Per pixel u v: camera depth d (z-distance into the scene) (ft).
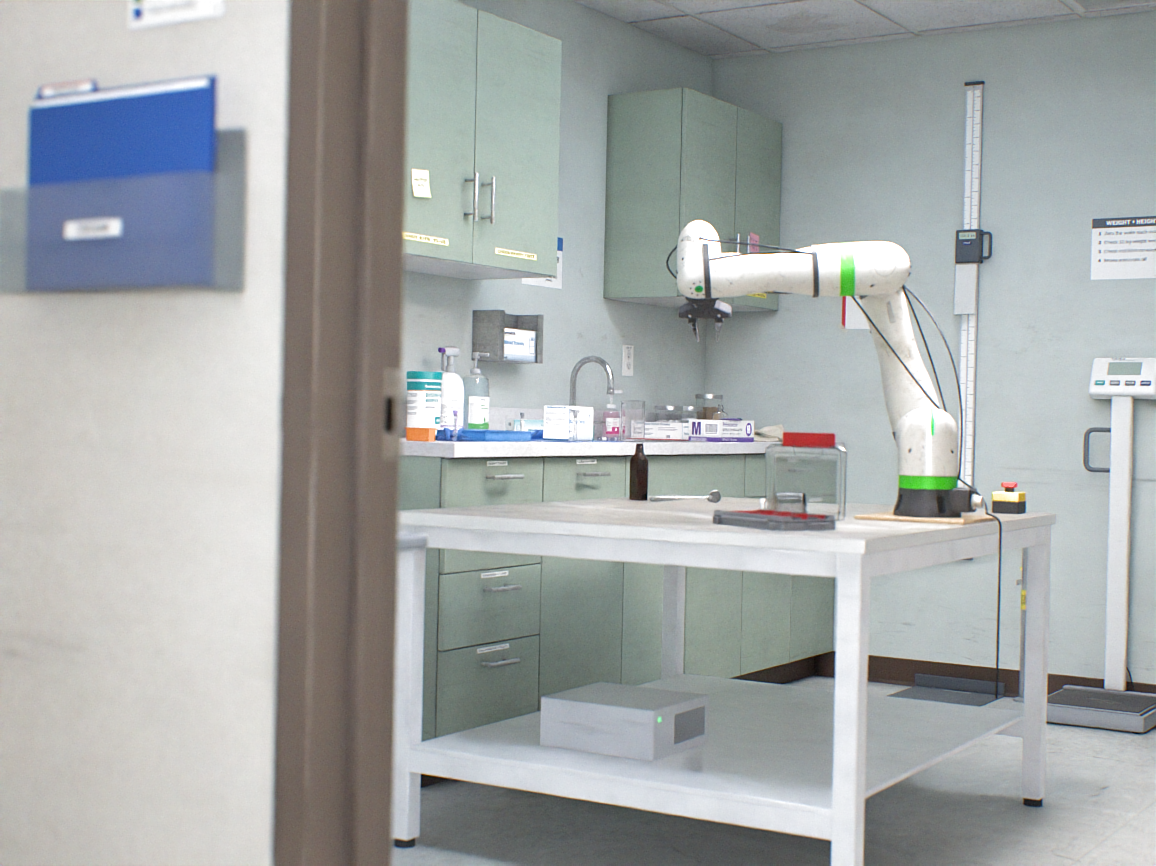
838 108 20.833
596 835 12.661
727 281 12.582
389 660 6.029
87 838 6.324
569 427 15.820
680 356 21.261
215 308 5.967
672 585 15.736
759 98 21.434
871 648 20.565
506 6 17.817
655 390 20.737
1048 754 16.192
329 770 5.763
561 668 15.481
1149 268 18.756
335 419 5.746
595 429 19.388
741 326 21.562
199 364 6.009
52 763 6.434
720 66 21.745
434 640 13.962
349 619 5.834
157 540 6.124
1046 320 19.393
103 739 6.278
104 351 6.283
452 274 16.783
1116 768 15.594
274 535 5.807
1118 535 18.641
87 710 6.327
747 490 18.665
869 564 10.414
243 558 5.887
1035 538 13.611
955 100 20.004
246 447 5.881
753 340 21.467
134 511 6.191
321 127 5.650
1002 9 18.798
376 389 5.848
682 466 17.369
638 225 19.368
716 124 19.653
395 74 5.978
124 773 6.214
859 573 10.297
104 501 6.280
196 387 6.017
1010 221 19.631
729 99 21.671
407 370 16.524
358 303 5.816
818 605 20.384
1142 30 18.810
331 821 5.778
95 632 6.304
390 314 5.986
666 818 13.250
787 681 20.291
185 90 5.869
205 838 5.984
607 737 11.922
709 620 17.963
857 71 20.695
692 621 17.636
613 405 19.278
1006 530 12.799
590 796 11.313
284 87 5.789
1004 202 19.671
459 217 15.401
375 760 5.892
